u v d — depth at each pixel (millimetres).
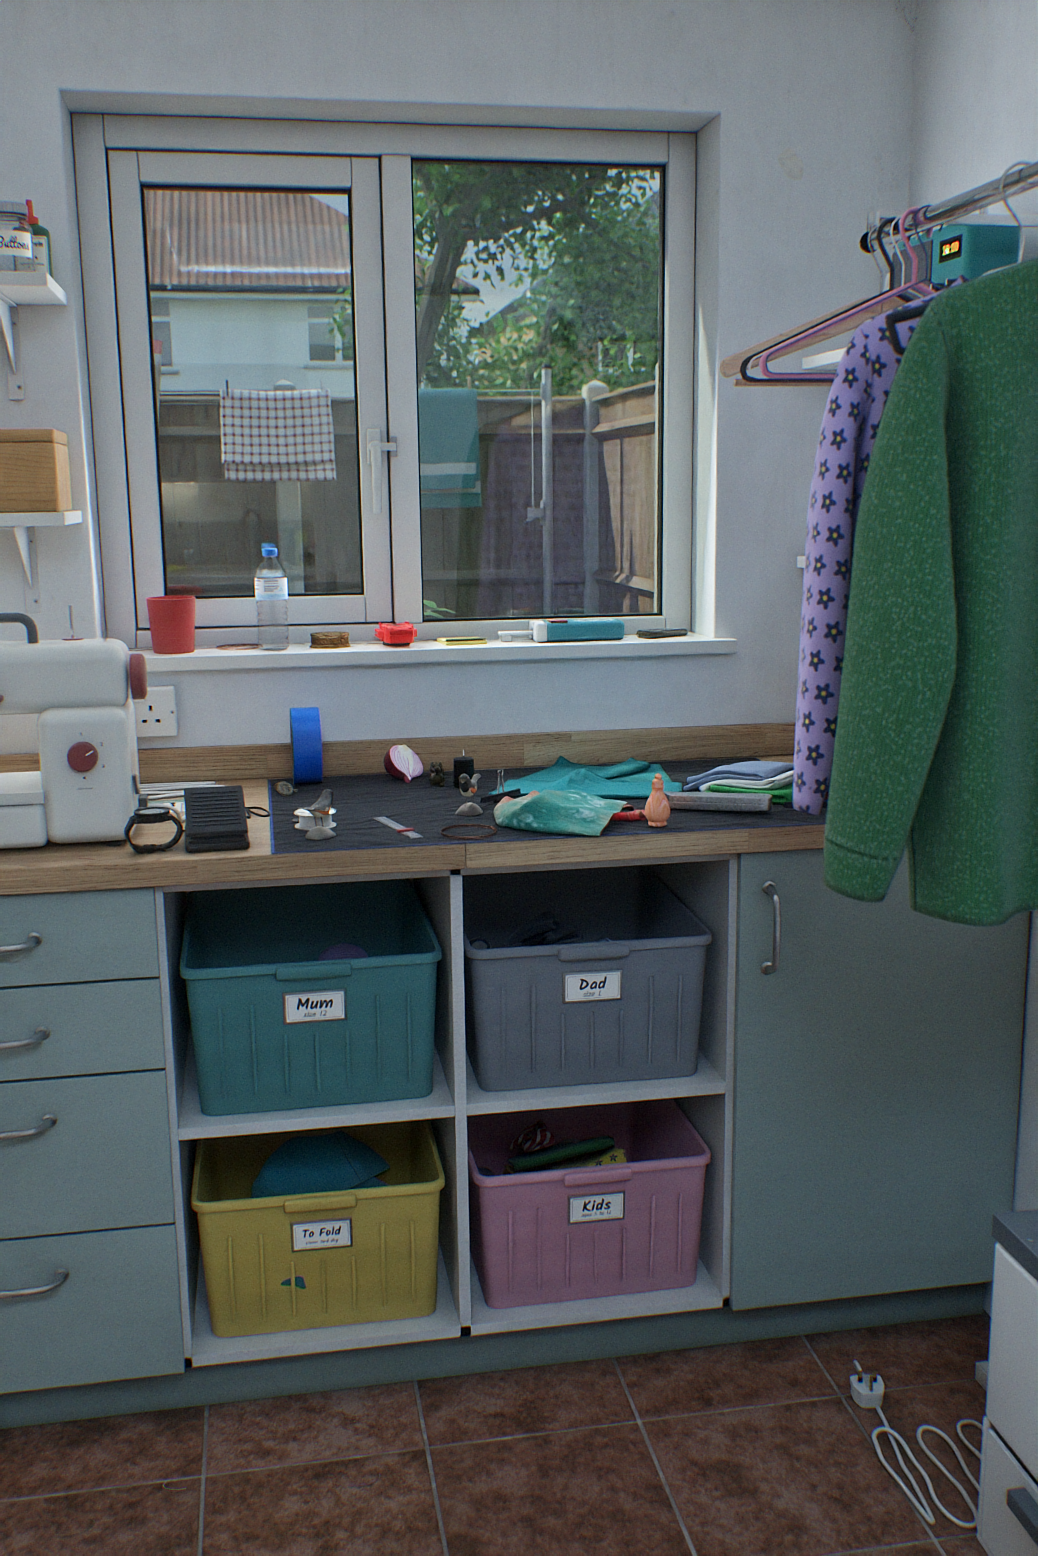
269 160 2549
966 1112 2343
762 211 2568
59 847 2097
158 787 2499
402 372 2647
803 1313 2443
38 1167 2088
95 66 2335
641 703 2702
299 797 2414
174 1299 2163
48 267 2328
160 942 2076
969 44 2367
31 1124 2074
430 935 2265
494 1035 2230
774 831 2174
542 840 2112
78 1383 2162
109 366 2556
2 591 2464
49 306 2391
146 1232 2135
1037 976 2293
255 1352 2225
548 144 2615
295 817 2266
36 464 2228
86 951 2040
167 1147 2116
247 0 2356
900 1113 2322
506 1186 2272
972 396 1361
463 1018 2180
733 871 2212
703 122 2590
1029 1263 1747
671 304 2709
